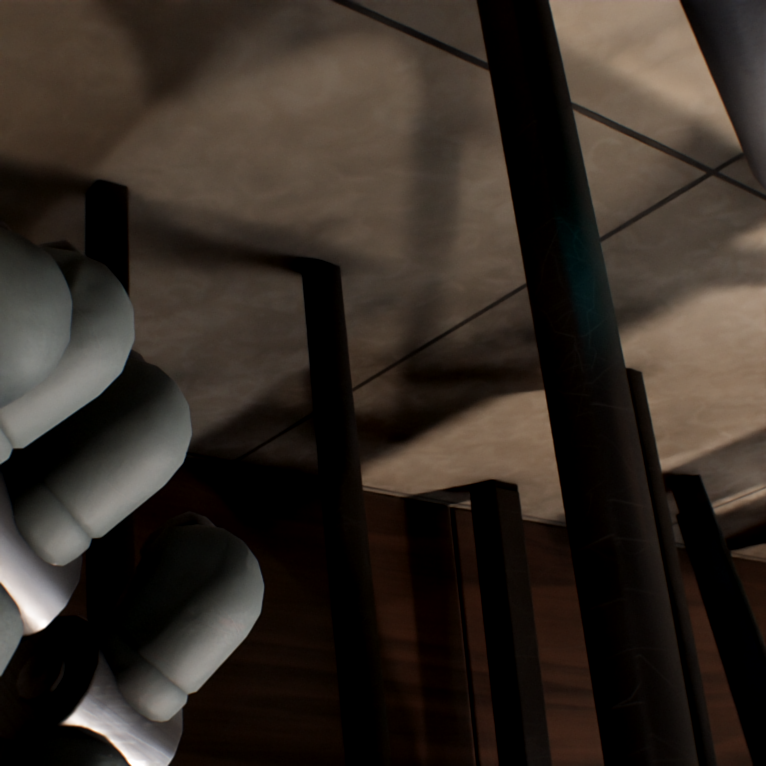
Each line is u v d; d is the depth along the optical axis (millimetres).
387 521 1407
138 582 156
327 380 907
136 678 151
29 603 144
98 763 146
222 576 154
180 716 160
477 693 1398
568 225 454
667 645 397
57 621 156
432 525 1447
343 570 851
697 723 1035
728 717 1652
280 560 1299
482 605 1379
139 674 151
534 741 1304
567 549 1572
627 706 386
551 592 1528
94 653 150
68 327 105
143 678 151
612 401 429
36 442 143
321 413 904
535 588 1513
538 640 1486
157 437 146
